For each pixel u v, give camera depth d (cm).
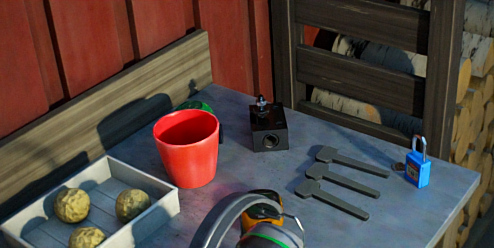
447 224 97.7
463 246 192.9
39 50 105.6
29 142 103.5
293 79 155.3
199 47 130.5
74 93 111.8
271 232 81.2
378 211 99.7
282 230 81.5
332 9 140.3
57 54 107.6
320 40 172.5
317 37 170.8
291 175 109.0
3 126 101.8
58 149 108.9
